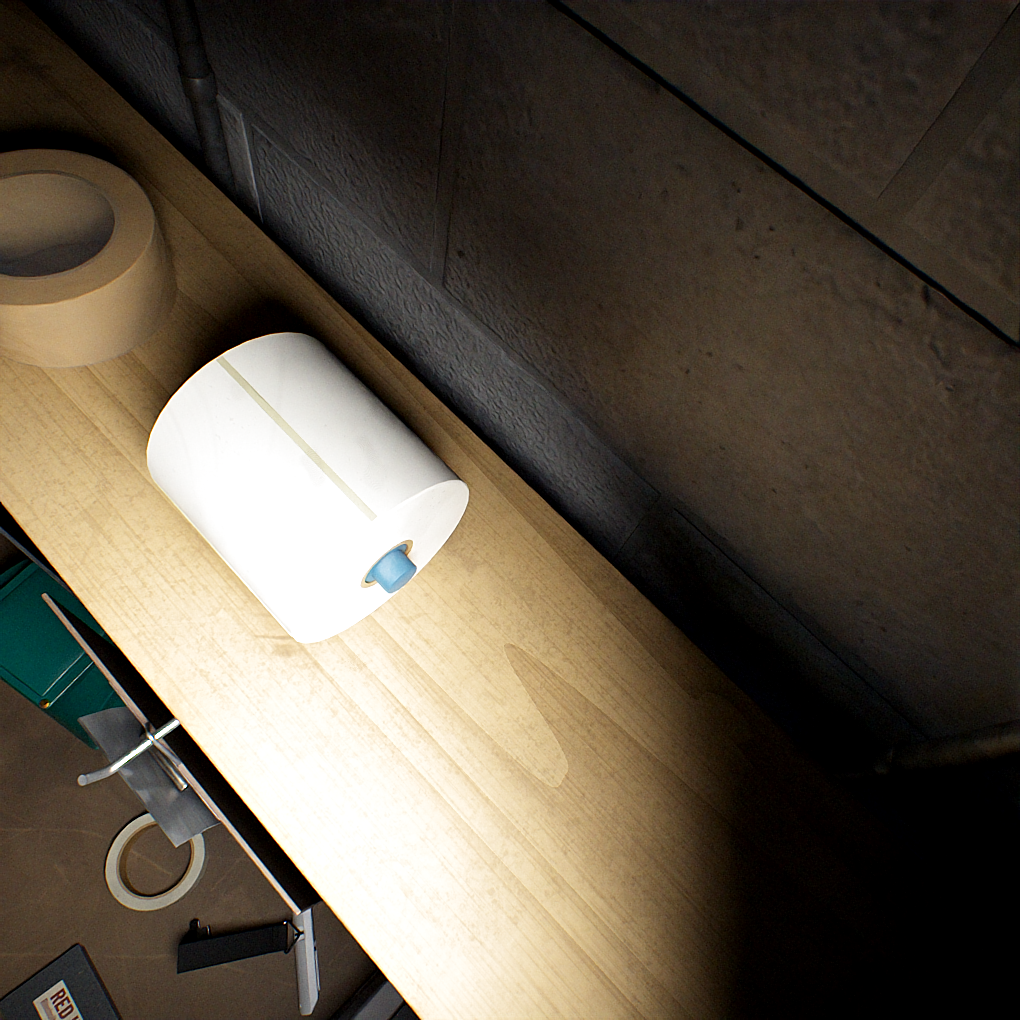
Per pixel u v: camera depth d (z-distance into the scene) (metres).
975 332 0.241
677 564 0.461
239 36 0.452
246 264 0.458
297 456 0.290
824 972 0.332
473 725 0.355
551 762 0.353
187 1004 0.781
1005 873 0.410
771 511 0.366
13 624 0.728
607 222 0.327
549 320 0.401
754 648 0.455
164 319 0.427
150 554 0.366
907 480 0.296
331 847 0.321
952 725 0.366
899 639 0.356
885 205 0.240
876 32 0.210
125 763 0.356
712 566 0.434
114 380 0.406
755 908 0.339
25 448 0.380
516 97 0.321
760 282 0.289
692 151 0.275
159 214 0.464
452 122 0.366
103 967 0.783
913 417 0.277
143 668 0.341
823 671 0.418
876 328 0.265
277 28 0.419
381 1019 0.657
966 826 0.409
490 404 0.507
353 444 0.297
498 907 0.322
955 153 0.217
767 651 0.447
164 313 0.425
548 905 0.325
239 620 0.359
